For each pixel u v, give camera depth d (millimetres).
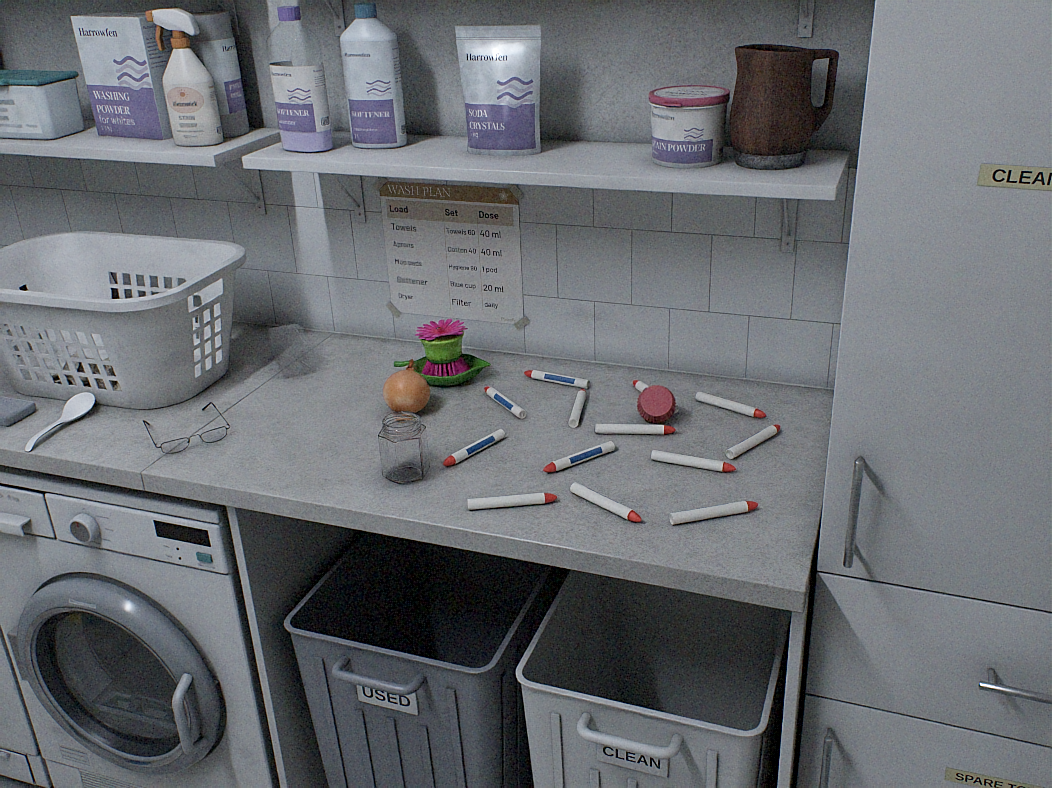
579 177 1627
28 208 2394
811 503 1532
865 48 1629
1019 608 1324
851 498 1299
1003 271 1156
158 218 2271
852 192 1722
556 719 1676
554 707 1672
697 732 1584
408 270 2095
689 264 1877
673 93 1631
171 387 1903
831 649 1452
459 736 1784
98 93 2015
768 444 1701
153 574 1832
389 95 1811
